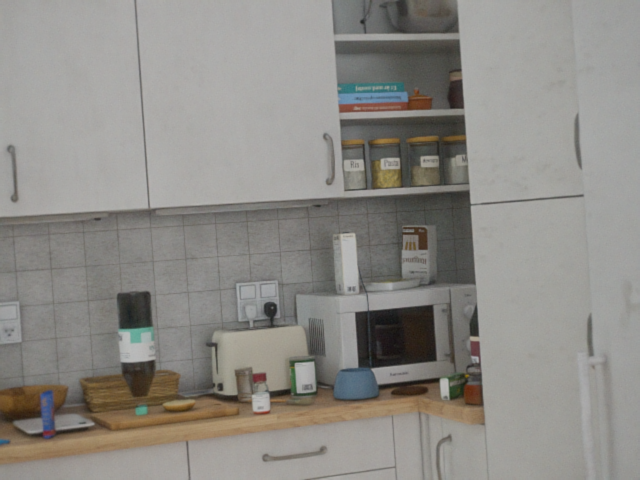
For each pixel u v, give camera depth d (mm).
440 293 3689
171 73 3465
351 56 4016
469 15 3090
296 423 3295
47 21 3347
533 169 2861
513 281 2977
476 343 3361
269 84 3565
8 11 3311
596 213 2513
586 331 2704
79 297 3711
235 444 3274
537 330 2891
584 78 2521
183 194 3472
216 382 3651
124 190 3414
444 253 4138
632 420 2446
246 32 3543
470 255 4172
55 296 3686
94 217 3443
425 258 3912
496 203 3155
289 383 3641
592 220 2528
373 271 4047
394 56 4070
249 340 3597
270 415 3270
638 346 2412
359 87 3780
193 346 3832
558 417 2832
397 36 3777
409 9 3861
